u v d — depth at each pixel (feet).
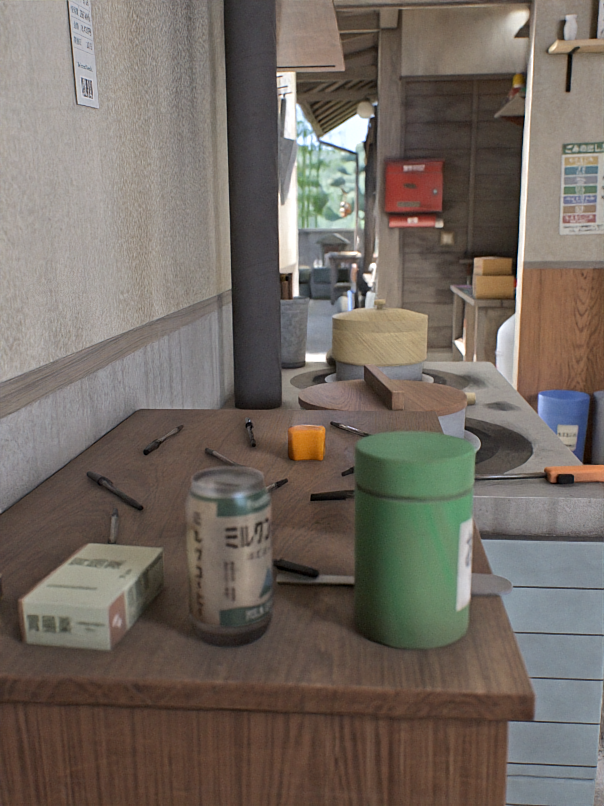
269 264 5.732
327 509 2.440
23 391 2.596
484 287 13.636
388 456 1.567
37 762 1.623
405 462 1.536
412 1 11.213
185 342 4.873
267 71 5.467
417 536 1.563
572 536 3.969
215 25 5.700
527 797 4.224
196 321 5.173
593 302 11.628
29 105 2.639
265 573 1.624
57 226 2.880
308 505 2.477
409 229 17.541
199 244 5.235
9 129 2.496
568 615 3.991
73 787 1.629
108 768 1.612
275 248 5.753
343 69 9.178
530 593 3.983
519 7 16.398
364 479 1.603
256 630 1.628
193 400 5.107
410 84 16.902
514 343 12.188
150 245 4.087
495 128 16.957
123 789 1.620
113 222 3.501
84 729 1.598
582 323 11.698
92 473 2.737
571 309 11.669
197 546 1.589
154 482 2.719
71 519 2.374
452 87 16.845
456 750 1.541
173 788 1.610
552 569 3.948
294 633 1.689
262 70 5.442
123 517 2.387
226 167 6.183
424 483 1.540
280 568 1.970
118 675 1.535
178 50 4.631
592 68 10.969
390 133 17.108
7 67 2.479
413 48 16.723
